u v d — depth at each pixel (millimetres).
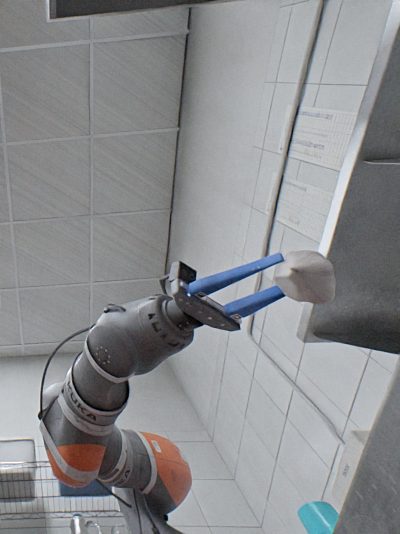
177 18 2048
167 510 953
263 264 459
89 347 648
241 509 1925
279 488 1683
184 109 2202
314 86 1278
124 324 624
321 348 1355
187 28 2103
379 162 827
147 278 2705
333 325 1023
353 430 1175
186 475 962
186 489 958
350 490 437
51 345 2966
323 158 1262
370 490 411
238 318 527
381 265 948
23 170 2404
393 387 372
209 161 1971
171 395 2543
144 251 2621
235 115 1714
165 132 2294
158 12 2038
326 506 595
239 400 1902
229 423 2022
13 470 1844
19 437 1978
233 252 1822
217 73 1830
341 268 954
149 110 2243
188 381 2475
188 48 2095
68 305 2812
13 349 2989
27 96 2225
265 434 1729
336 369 1305
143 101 2224
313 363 1399
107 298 2781
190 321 549
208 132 1957
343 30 1167
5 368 2907
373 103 800
